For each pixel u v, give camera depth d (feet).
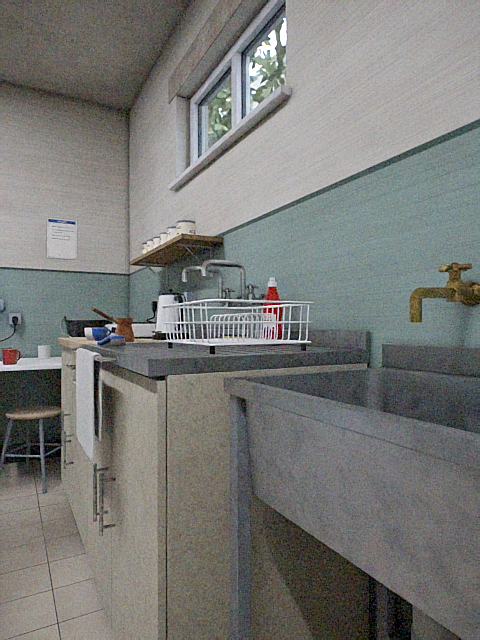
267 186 5.136
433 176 3.120
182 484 2.825
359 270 3.778
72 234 10.448
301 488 2.201
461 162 2.926
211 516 2.924
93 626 4.439
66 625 4.455
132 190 10.832
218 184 6.348
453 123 2.980
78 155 10.549
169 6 7.499
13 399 9.798
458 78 2.948
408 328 3.312
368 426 1.661
